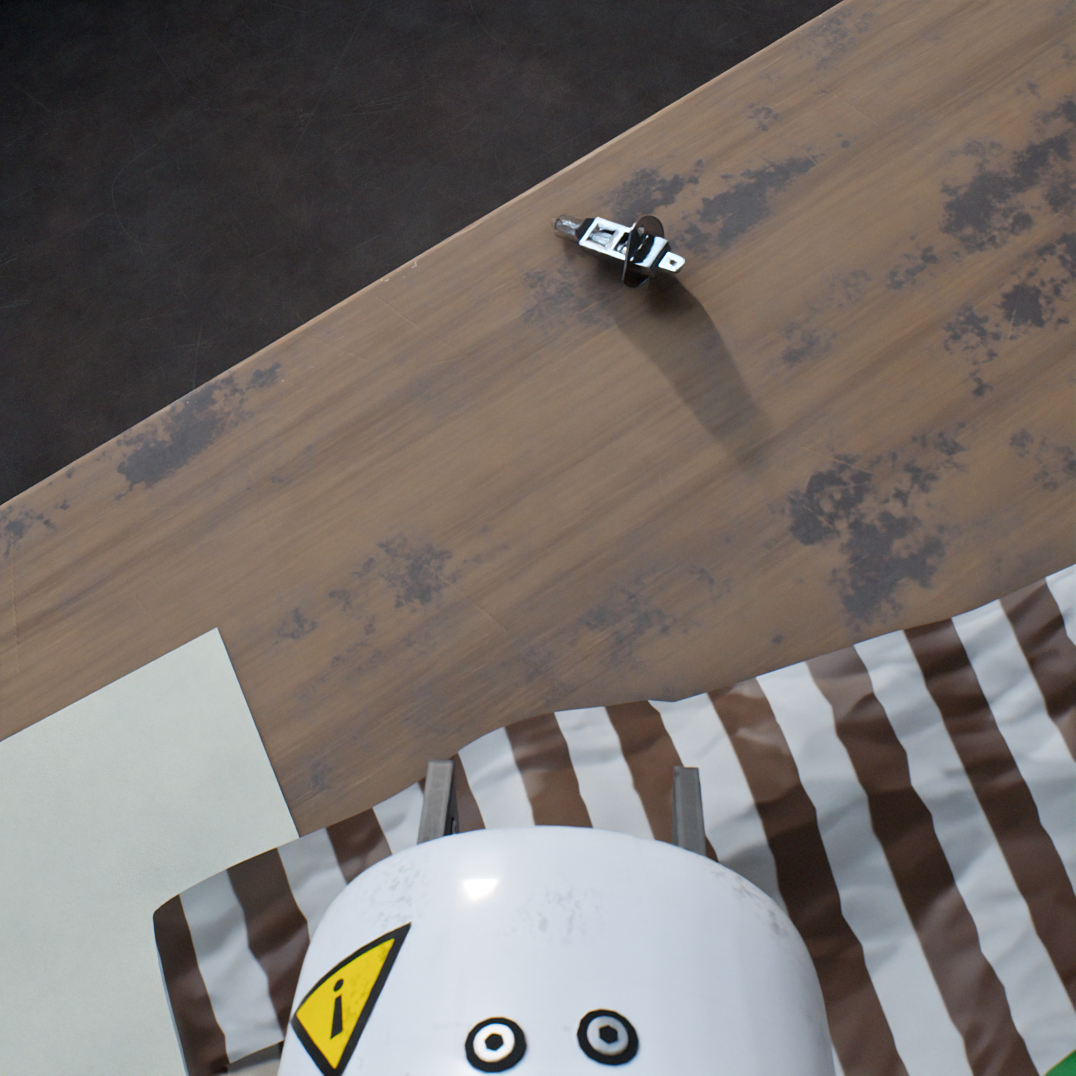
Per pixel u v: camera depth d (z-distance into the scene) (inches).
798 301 17.87
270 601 16.86
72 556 17.63
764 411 17.13
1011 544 15.72
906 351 17.24
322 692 16.14
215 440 18.20
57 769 16.12
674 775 8.89
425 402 17.99
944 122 18.98
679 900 7.41
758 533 16.30
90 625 17.07
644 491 16.83
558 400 17.68
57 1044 14.48
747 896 7.67
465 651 16.12
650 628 15.91
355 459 17.71
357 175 63.13
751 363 17.51
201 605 16.98
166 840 15.47
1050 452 16.23
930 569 15.73
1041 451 16.25
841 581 15.83
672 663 15.65
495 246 19.12
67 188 65.62
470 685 15.90
